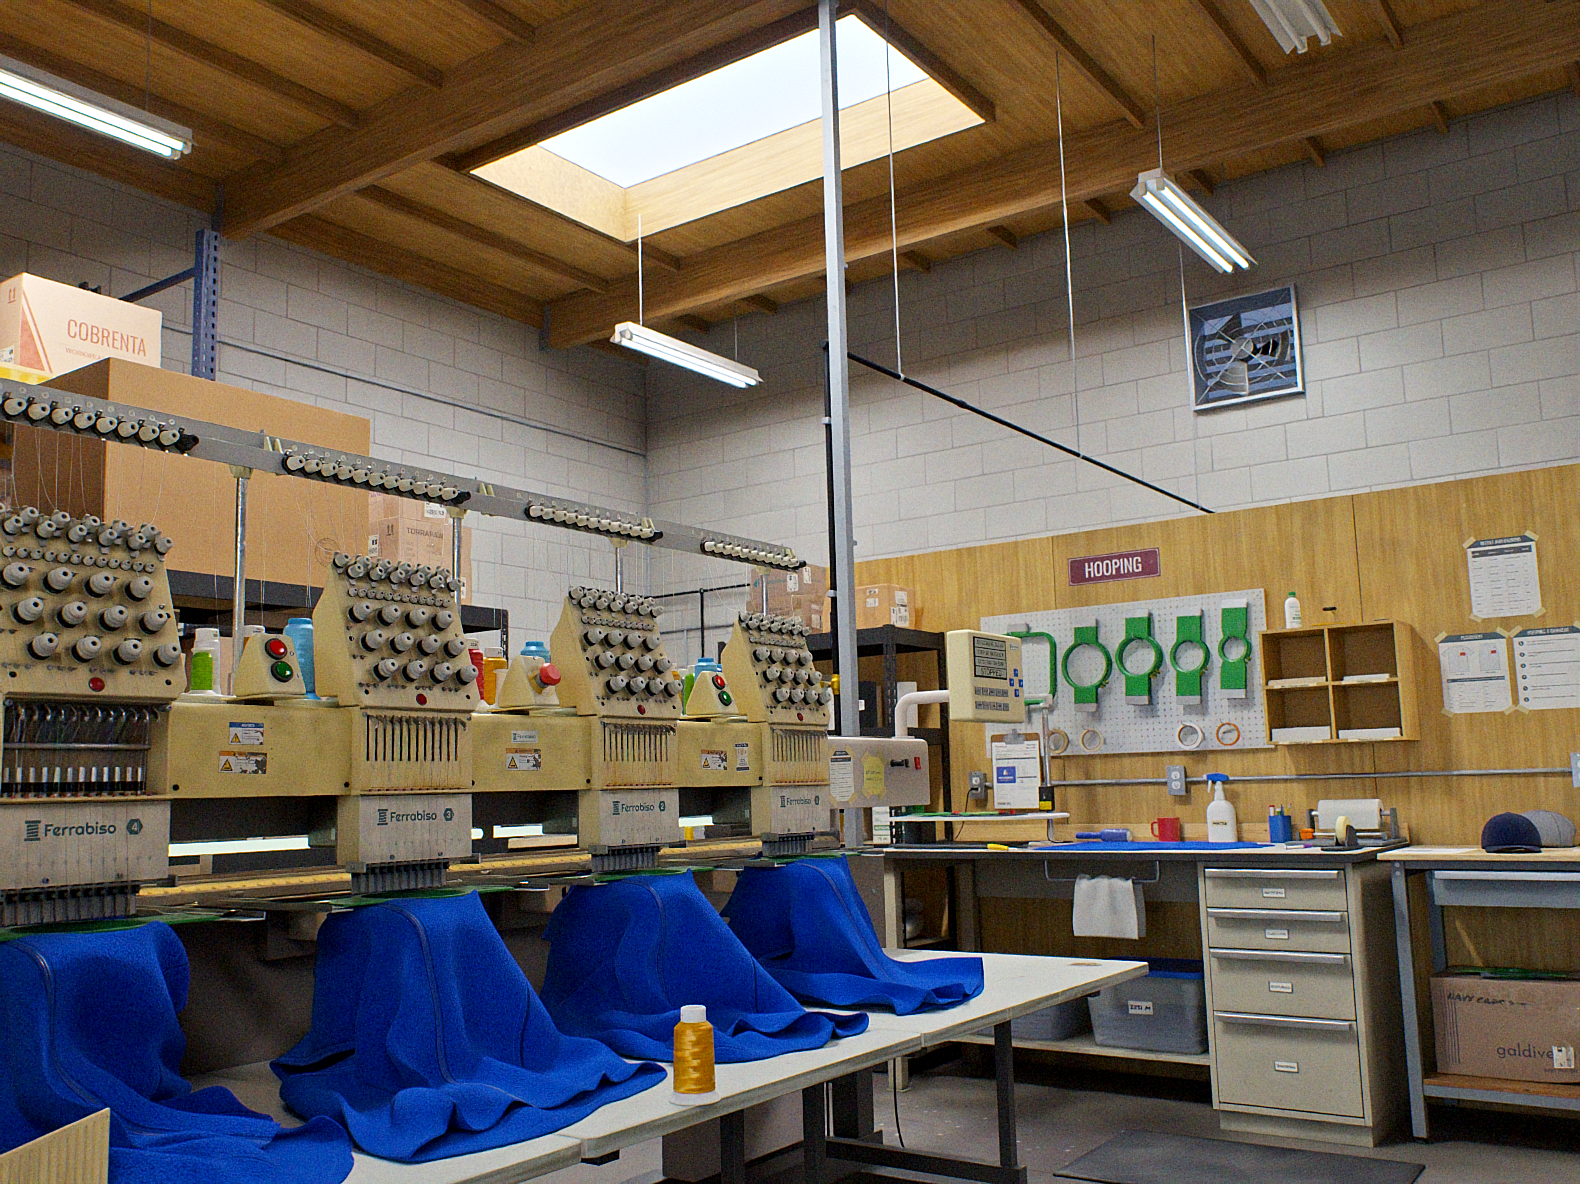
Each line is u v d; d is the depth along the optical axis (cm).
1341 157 744.8
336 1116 169.8
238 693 194.1
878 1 593.8
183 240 731.4
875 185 775.6
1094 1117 478.6
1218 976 459.9
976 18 609.0
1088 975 291.3
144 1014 158.6
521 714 236.7
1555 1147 425.5
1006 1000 260.7
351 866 197.3
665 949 230.9
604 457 984.0
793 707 289.5
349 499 457.7
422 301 861.2
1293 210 757.3
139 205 712.9
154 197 720.2
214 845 203.7
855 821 413.5
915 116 709.9
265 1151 160.6
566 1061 202.7
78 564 174.4
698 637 976.7
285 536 436.1
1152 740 552.5
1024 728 585.7
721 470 978.2
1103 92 659.2
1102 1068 555.9
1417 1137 441.4
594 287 896.9
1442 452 701.5
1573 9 586.5
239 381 750.4
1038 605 589.9
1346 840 450.9
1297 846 467.8
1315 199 750.8
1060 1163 422.1
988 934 589.4
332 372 800.7
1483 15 607.3
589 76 583.7
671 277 876.2
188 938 211.3
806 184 751.2
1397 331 719.8
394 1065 184.5
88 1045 157.4
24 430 421.0
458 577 246.5
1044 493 829.5
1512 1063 429.5
